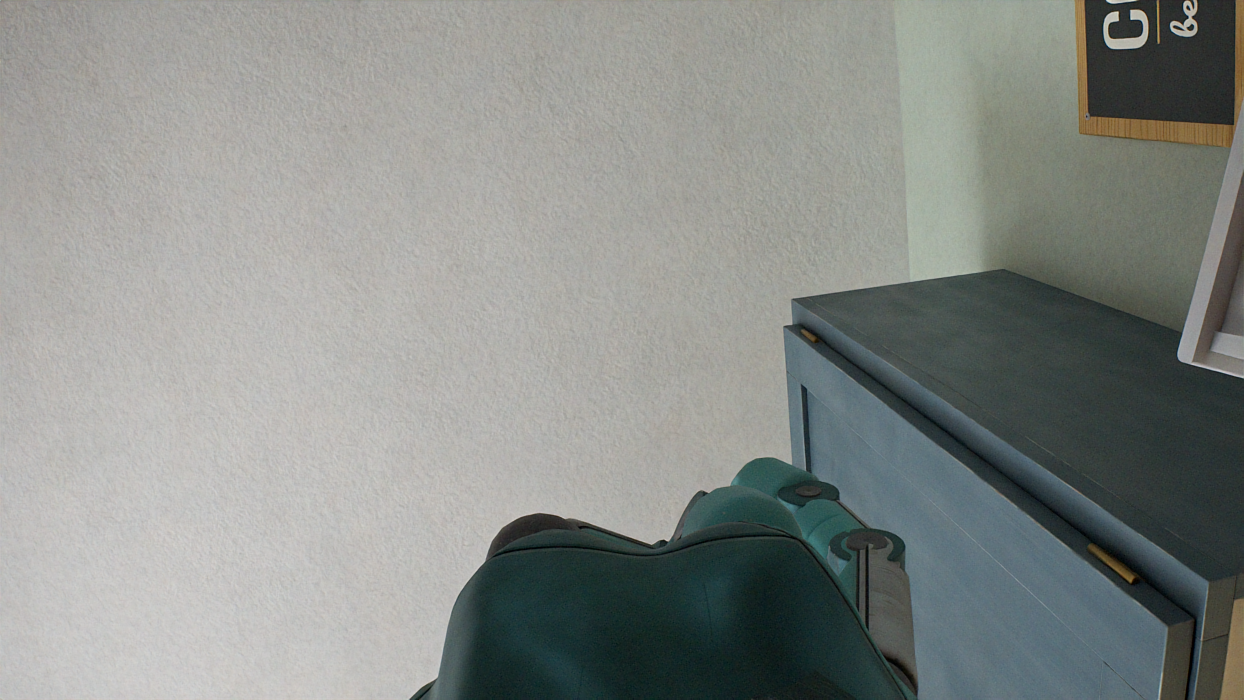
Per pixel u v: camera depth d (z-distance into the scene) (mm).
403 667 1617
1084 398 762
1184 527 541
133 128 1334
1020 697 694
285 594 1554
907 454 845
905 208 1521
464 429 1520
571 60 1395
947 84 1310
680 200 1471
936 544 825
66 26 1282
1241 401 710
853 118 1472
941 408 807
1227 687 505
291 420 1479
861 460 993
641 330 1516
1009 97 1152
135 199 1360
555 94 1405
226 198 1379
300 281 1426
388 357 1474
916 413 850
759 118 1453
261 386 1459
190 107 1338
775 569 149
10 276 1362
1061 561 600
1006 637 708
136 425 1447
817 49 1437
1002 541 682
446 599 1593
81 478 1457
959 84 1275
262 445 1483
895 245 1535
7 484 1442
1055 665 637
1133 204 943
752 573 147
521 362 1504
